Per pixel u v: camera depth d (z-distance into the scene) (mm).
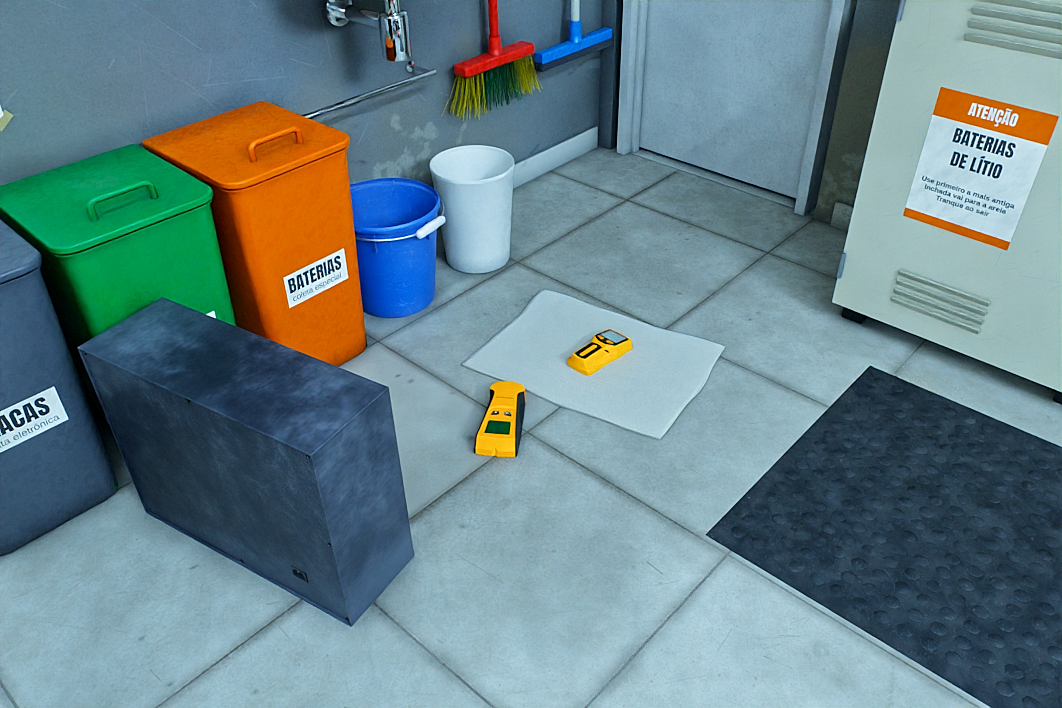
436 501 1518
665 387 1756
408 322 1962
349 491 1197
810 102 2243
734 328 1924
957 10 1469
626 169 2589
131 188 1368
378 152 2080
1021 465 1562
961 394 1729
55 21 1448
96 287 1349
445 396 1749
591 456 1603
